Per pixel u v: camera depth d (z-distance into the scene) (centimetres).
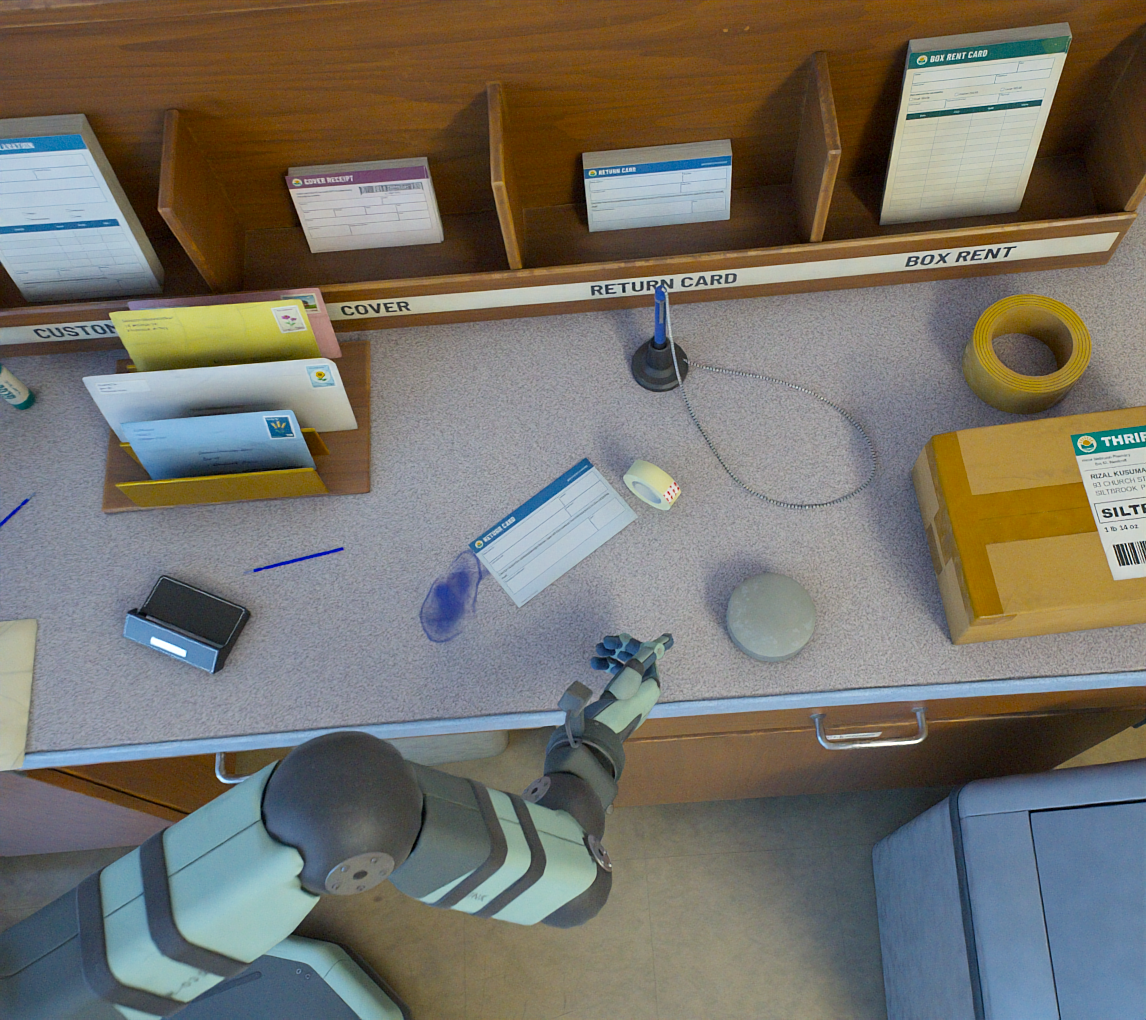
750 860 196.3
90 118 112.5
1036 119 115.2
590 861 82.3
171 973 67.0
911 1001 167.0
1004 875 129.1
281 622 115.4
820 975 189.3
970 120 114.8
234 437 115.5
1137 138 113.6
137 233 121.5
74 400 126.0
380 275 126.2
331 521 119.1
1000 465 107.6
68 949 67.2
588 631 113.2
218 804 68.5
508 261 118.2
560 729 97.1
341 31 104.2
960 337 122.7
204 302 118.2
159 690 113.5
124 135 114.8
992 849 130.9
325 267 126.9
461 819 72.6
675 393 122.2
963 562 104.3
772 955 190.7
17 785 137.1
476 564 116.4
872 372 121.8
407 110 113.6
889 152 124.1
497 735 188.6
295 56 106.5
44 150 111.9
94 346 126.9
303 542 118.4
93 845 187.8
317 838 64.7
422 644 113.7
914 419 119.5
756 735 139.2
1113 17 109.1
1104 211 121.8
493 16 103.5
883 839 186.7
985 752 159.5
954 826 137.2
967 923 133.2
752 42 108.3
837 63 111.6
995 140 116.8
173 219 108.8
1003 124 115.4
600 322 125.9
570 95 113.0
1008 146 117.5
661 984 190.1
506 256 126.2
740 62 110.5
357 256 127.2
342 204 122.6
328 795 65.2
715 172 121.1
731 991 189.1
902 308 124.3
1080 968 120.5
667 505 114.6
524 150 119.9
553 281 120.3
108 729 112.4
